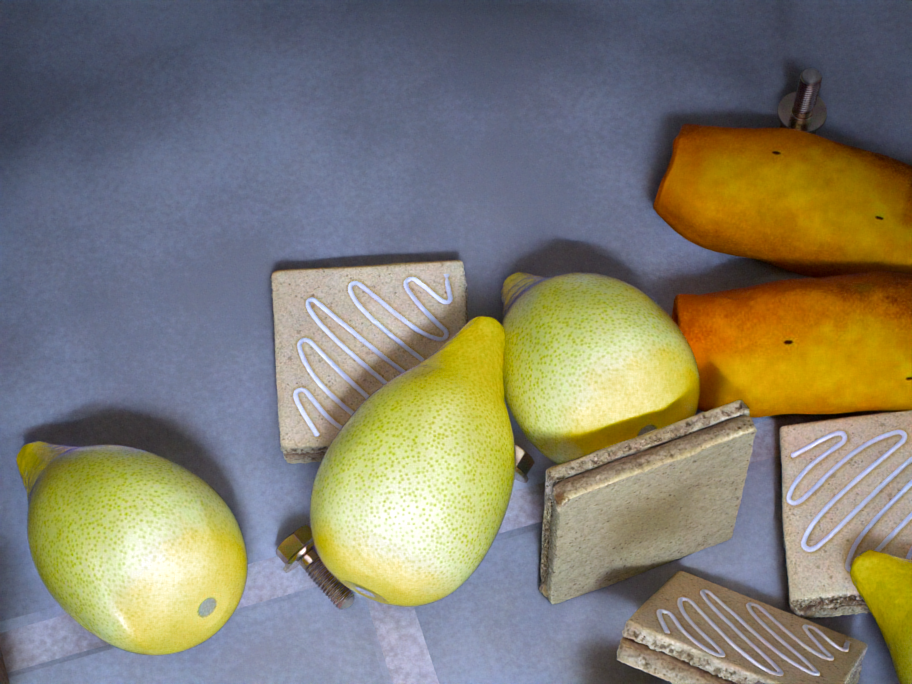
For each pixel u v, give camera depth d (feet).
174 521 2.165
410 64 2.600
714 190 2.405
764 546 2.371
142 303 2.486
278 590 2.362
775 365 2.318
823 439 2.355
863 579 2.227
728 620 2.207
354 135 2.565
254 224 2.523
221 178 2.545
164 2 2.635
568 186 2.537
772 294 2.321
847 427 2.356
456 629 2.339
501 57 2.603
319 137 2.565
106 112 2.579
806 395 2.333
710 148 2.421
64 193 2.540
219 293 2.490
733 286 2.488
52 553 2.203
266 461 2.413
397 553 2.196
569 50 2.606
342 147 2.559
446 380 2.239
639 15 2.623
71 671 2.327
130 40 2.616
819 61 2.597
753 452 2.417
